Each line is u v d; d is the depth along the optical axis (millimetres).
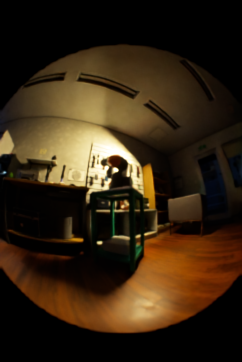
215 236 728
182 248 816
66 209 1232
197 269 334
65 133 1419
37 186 748
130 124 1936
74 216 1275
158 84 775
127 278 457
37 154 1065
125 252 652
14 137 664
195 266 385
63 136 1389
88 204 1418
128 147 2233
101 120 1763
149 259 740
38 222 666
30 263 272
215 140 1518
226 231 652
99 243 1026
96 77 673
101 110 1474
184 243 945
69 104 1114
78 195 909
